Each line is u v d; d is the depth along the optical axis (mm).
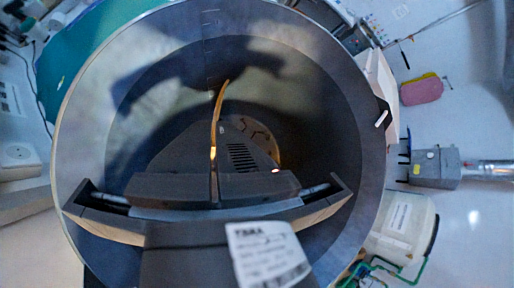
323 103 165
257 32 95
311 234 147
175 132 168
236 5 65
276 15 79
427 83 645
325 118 178
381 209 658
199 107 187
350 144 155
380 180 113
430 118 727
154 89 87
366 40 822
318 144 209
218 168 60
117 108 57
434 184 435
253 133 297
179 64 91
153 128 112
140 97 76
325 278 77
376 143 122
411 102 1054
